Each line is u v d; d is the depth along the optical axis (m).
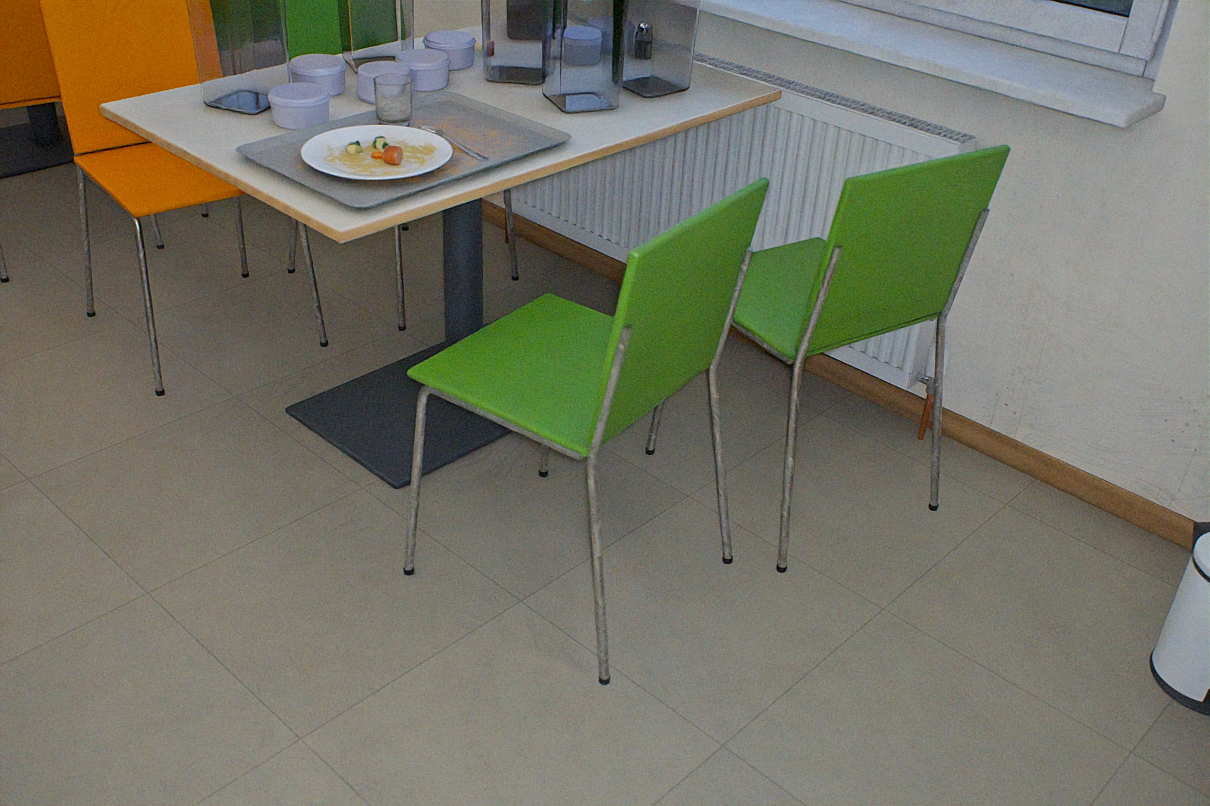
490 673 2.158
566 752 2.013
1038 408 2.702
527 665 2.179
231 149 2.233
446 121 2.403
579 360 2.195
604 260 3.507
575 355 2.209
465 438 2.754
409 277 3.469
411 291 3.395
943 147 2.521
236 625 2.229
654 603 2.338
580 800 1.931
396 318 3.257
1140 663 2.264
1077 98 2.227
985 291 2.689
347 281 3.428
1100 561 2.519
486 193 2.164
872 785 1.986
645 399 2.033
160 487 2.571
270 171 2.153
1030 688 2.194
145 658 2.146
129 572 2.337
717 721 2.088
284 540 2.443
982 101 2.532
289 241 3.631
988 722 2.118
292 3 3.081
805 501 2.645
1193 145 2.271
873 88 2.700
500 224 3.781
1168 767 2.051
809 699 2.143
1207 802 1.992
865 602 2.372
